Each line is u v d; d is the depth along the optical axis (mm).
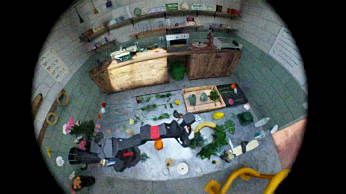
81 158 427
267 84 1160
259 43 1090
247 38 1338
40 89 566
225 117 773
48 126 658
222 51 1622
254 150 546
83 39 1233
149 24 1523
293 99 654
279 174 279
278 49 740
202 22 1546
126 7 1049
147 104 967
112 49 1825
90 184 933
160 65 1839
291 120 689
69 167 808
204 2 1166
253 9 843
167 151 669
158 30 1665
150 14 1219
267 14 641
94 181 1048
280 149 980
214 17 1412
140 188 1069
